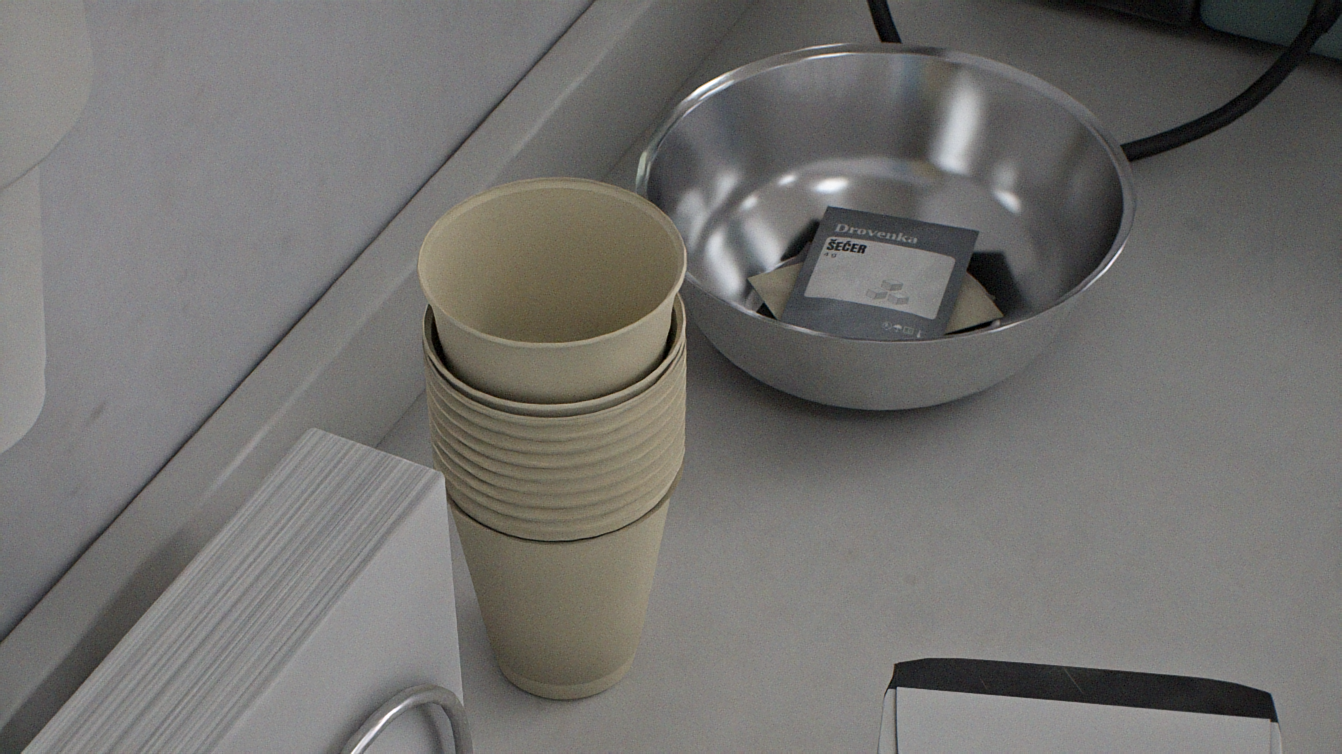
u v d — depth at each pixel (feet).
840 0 2.990
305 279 2.361
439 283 1.989
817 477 2.424
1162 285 2.603
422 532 1.828
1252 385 2.492
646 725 2.212
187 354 2.214
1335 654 2.241
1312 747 2.168
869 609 2.300
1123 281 2.610
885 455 2.441
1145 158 2.754
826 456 2.444
